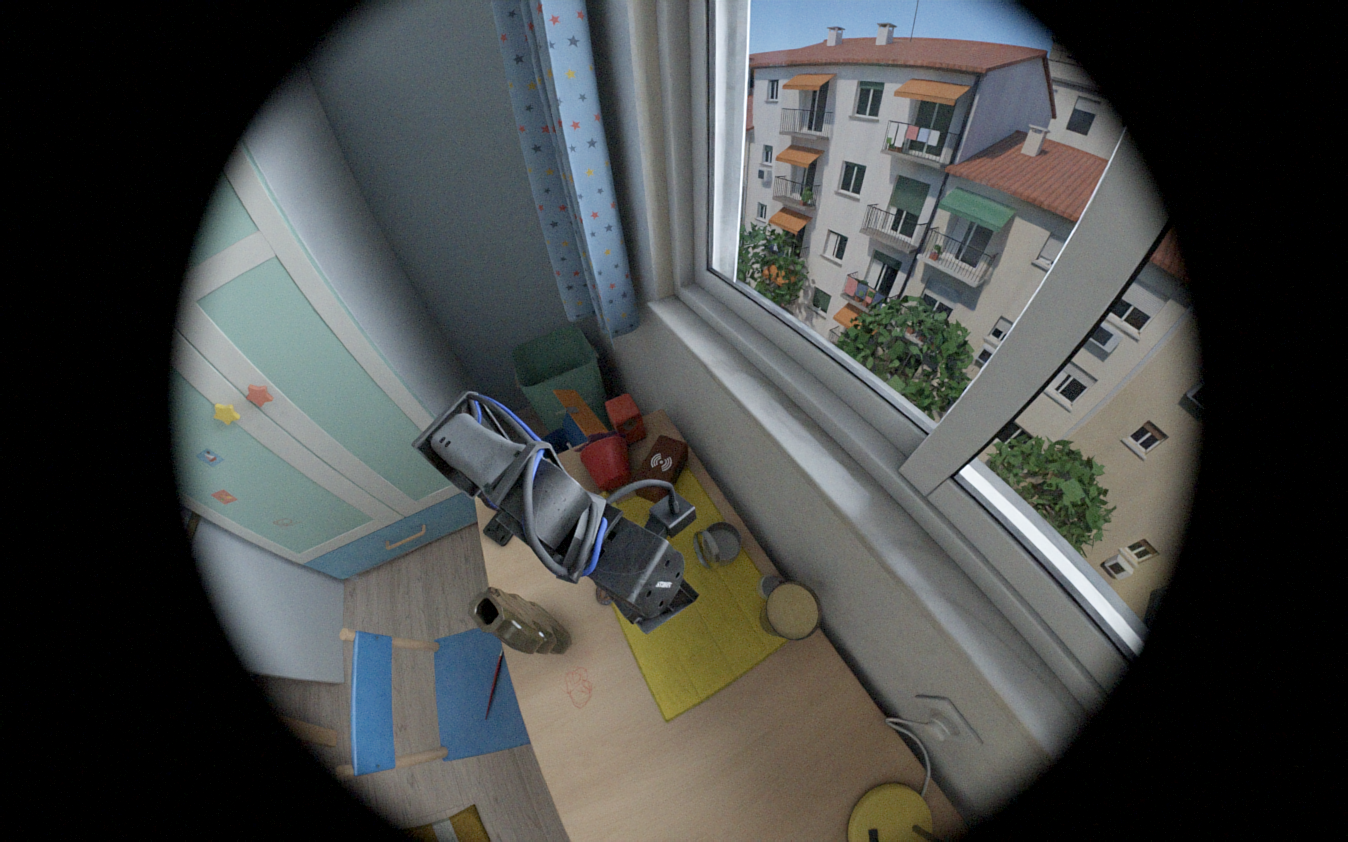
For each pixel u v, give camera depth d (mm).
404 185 832
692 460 809
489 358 1416
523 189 1050
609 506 269
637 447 842
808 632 433
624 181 590
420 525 1092
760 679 487
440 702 615
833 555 459
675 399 881
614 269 650
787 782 371
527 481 223
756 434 536
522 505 212
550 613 570
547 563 215
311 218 485
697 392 707
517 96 443
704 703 465
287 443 628
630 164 535
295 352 542
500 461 264
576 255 697
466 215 1003
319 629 842
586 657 518
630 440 830
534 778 710
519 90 436
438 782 656
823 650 511
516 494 226
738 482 703
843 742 404
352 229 665
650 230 589
